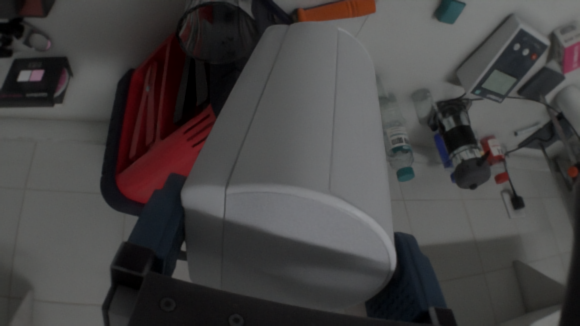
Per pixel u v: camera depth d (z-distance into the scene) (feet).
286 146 0.396
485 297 2.454
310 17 1.565
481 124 2.771
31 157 1.910
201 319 0.260
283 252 0.423
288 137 0.408
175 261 0.436
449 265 2.500
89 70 1.738
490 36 1.849
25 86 1.462
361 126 0.483
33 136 1.935
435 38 1.850
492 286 2.529
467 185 2.268
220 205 0.378
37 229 1.726
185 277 1.900
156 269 0.333
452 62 2.044
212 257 0.455
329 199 0.351
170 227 0.359
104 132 2.123
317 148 0.400
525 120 2.789
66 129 2.040
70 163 1.988
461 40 1.873
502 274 2.623
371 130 0.504
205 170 0.383
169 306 0.259
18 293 1.516
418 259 0.444
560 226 3.222
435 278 0.423
